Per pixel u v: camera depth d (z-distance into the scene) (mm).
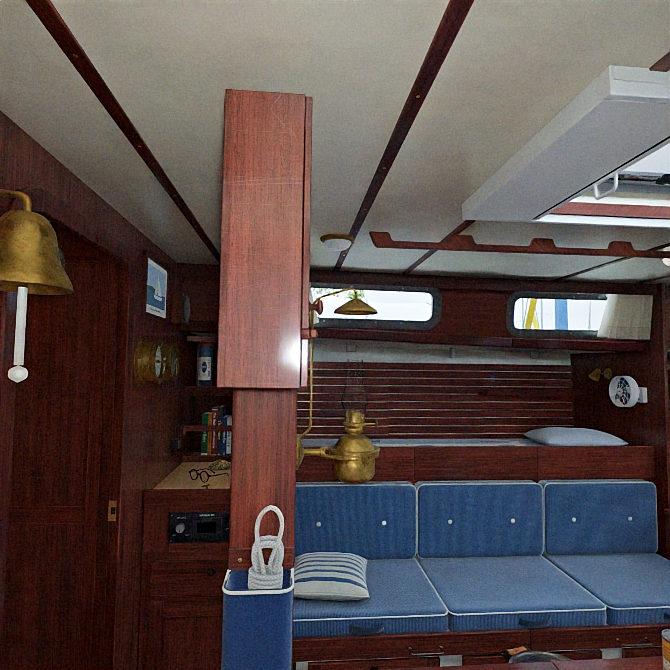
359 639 1818
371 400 3157
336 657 1806
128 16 641
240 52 712
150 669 1748
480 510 2421
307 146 749
